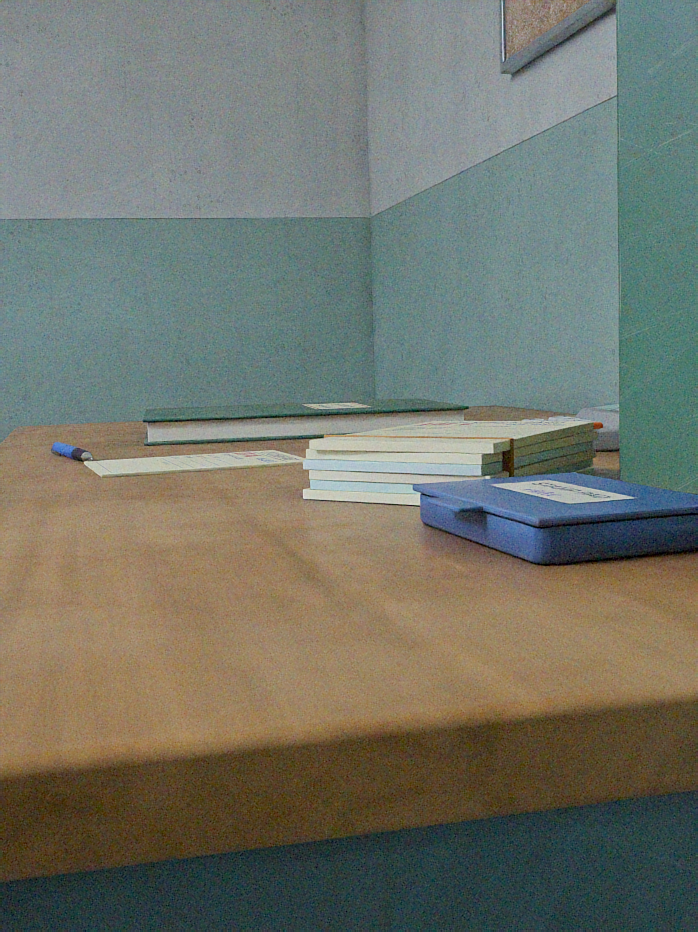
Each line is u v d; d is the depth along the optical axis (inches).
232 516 21.28
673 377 21.83
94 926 9.64
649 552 15.96
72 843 8.74
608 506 16.14
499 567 15.53
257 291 81.79
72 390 79.41
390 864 10.23
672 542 16.04
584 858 10.68
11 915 9.47
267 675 10.66
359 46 81.85
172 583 15.14
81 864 8.79
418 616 12.82
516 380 56.83
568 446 24.60
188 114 79.49
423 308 71.48
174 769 8.87
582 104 47.84
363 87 82.20
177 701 9.94
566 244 50.17
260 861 9.94
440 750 9.39
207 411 43.02
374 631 12.20
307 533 18.99
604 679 10.19
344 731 9.21
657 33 21.38
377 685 10.23
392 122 76.02
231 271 81.22
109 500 24.29
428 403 43.77
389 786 9.31
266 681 10.46
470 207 62.02
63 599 14.35
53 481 28.50
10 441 43.52
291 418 40.01
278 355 82.58
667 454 22.08
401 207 75.04
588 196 47.76
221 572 15.81
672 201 21.50
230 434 39.71
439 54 65.72
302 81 81.13
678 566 15.20
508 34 53.95
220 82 79.80
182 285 80.50
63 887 9.55
